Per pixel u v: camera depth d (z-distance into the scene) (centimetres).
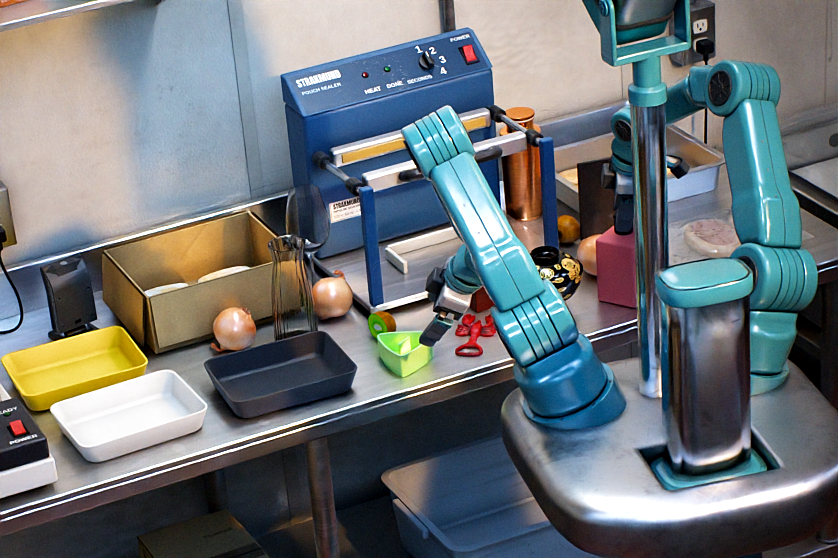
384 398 391.2
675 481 340.6
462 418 489.3
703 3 464.3
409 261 430.7
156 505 467.7
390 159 431.7
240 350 402.2
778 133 360.5
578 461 346.0
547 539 442.3
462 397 487.0
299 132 424.4
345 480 483.9
